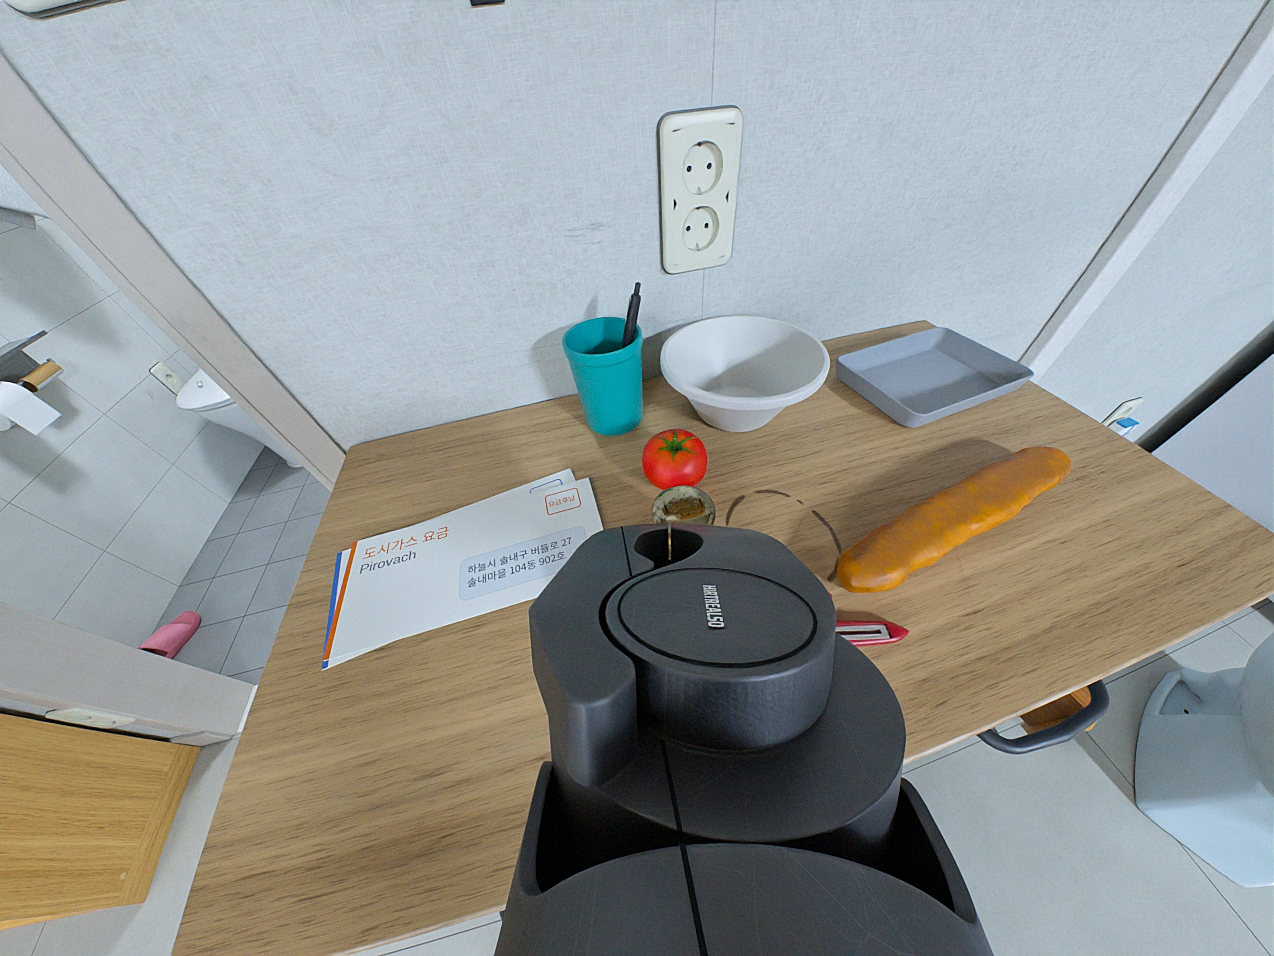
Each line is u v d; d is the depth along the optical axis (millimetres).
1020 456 297
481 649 255
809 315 461
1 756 576
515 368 412
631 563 94
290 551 1315
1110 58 327
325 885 178
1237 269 613
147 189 237
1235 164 448
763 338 401
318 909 172
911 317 505
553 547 302
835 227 388
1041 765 760
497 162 283
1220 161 440
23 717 640
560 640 60
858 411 389
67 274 1096
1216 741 622
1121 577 249
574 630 63
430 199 288
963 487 281
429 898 173
